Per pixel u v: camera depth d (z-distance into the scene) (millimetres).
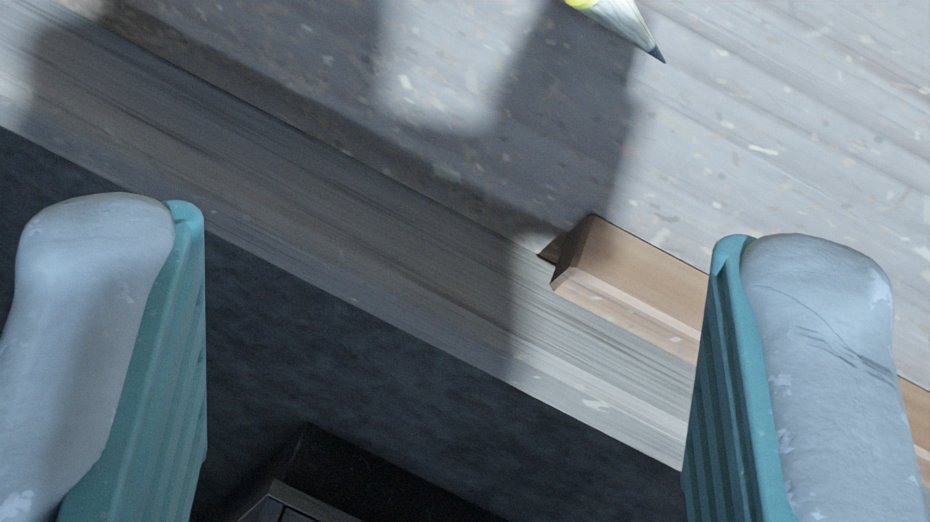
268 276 2353
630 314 311
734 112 283
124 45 315
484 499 2635
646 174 300
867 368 164
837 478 153
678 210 305
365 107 308
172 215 175
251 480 2765
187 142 313
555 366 324
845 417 158
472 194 318
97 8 309
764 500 152
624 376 326
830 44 266
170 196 316
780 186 293
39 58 309
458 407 2462
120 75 313
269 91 313
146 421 158
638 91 286
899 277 301
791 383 161
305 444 2599
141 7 306
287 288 2362
